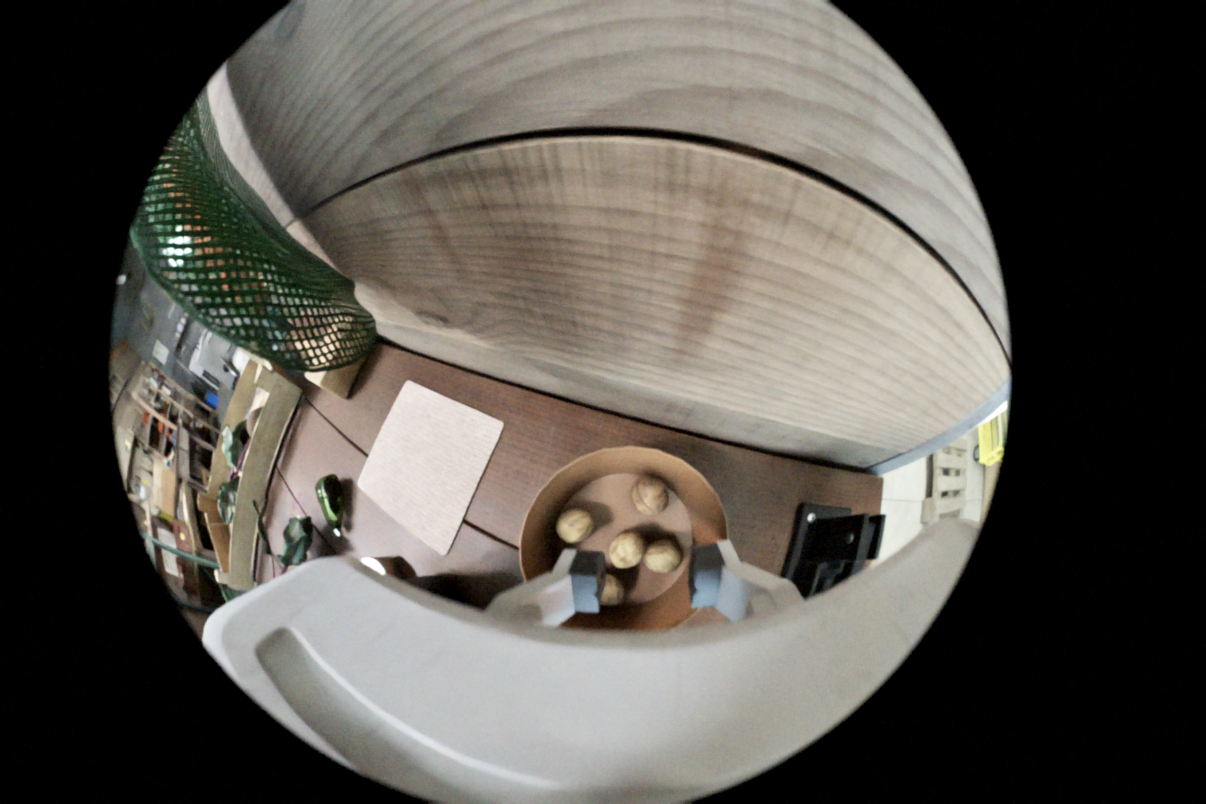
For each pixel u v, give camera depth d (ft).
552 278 0.469
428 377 1.097
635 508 0.732
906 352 0.206
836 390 0.381
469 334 0.815
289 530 0.669
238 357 2.764
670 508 0.710
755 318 0.358
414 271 0.600
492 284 0.546
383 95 0.200
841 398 0.390
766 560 0.556
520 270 0.478
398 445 0.959
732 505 0.674
